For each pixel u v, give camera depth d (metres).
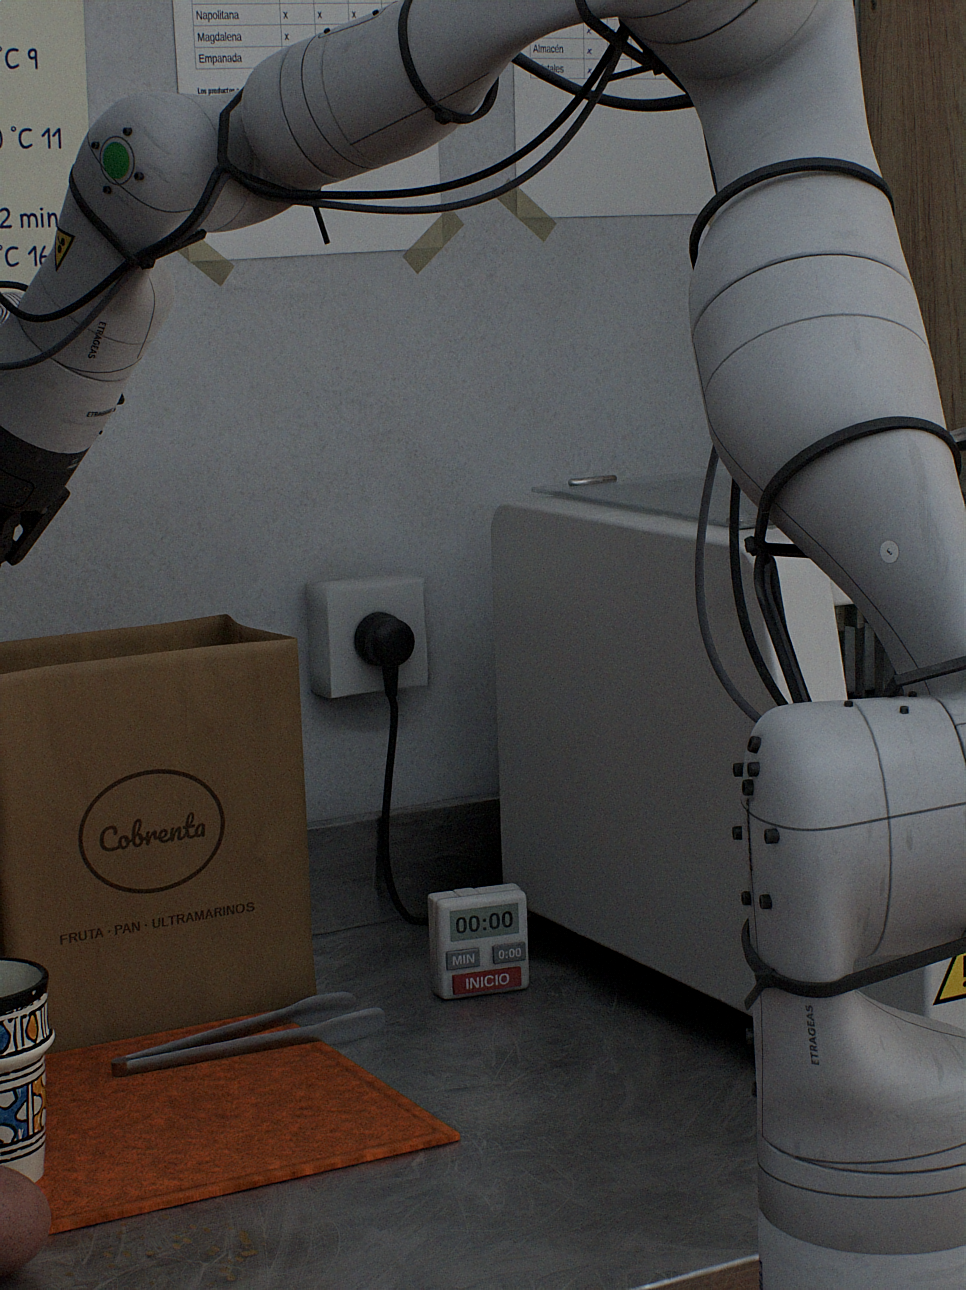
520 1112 1.505
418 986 1.755
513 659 1.832
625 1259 1.291
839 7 1.083
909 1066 0.861
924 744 0.852
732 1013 1.673
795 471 0.934
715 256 0.985
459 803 1.932
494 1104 1.520
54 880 1.621
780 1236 0.890
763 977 0.866
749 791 0.871
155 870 1.655
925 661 0.913
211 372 1.839
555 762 1.793
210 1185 1.396
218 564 1.863
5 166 1.742
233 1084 1.557
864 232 0.974
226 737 1.666
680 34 1.065
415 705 1.960
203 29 1.797
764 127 1.066
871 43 2.054
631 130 1.978
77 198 1.249
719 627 1.580
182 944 1.672
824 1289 0.877
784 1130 0.880
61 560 1.804
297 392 1.874
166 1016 1.669
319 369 1.880
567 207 1.960
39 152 1.752
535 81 1.931
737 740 1.577
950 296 2.001
